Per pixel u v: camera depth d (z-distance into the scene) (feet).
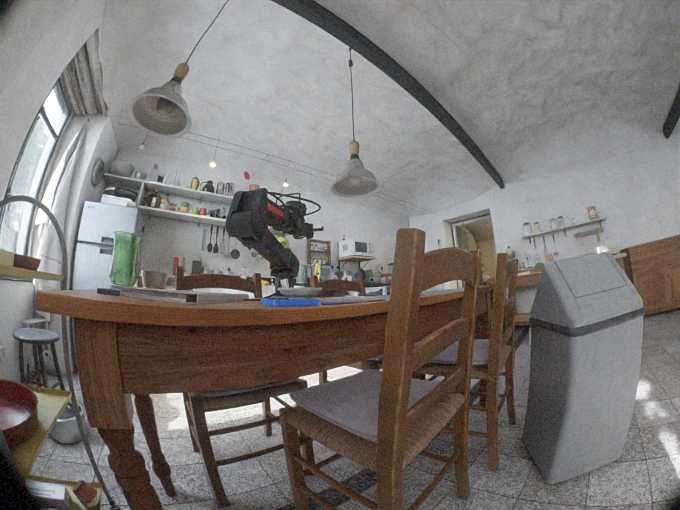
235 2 3.466
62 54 1.229
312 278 4.361
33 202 0.834
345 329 1.660
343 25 3.963
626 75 3.845
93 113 3.801
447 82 6.197
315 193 11.951
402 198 15.607
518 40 4.503
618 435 0.988
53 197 2.831
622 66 3.621
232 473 1.921
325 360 1.486
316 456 2.621
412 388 1.919
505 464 1.841
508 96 6.789
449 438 2.836
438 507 1.422
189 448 2.184
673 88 2.586
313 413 1.736
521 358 5.786
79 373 0.487
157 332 0.852
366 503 1.013
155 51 3.985
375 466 1.054
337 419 1.492
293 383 2.484
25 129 1.067
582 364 1.472
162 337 0.863
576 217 8.639
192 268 7.132
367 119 8.813
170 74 5.096
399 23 4.399
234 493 1.549
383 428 1.067
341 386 2.032
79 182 3.625
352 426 1.382
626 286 1.551
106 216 4.262
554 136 8.608
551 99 6.495
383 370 1.150
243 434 2.981
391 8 3.977
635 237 6.128
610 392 1.237
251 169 9.728
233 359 1.089
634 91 4.233
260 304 1.567
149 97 1.641
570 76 5.207
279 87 6.796
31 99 0.973
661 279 4.200
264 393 2.168
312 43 5.090
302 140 9.654
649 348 2.713
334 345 1.564
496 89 6.522
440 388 1.381
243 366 1.115
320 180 11.920
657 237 5.171
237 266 8.668
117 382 0.618
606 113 6.123
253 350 1.181
